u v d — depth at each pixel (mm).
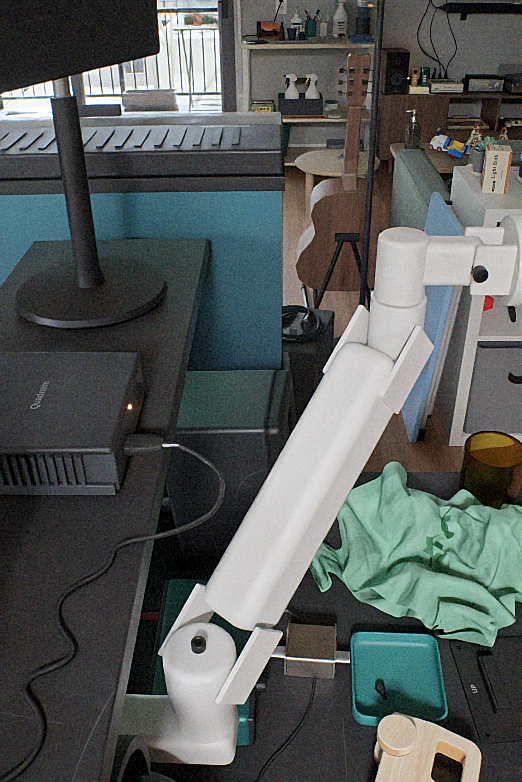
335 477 468
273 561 458
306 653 717
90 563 406
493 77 4537
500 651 744
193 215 832
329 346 2427
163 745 493
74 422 451
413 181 2660
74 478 442
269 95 4787
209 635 469
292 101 4518
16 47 497
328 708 697
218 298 890
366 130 4860
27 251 792
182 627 476
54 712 328
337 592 820
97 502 448
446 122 4461
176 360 591
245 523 475
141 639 769
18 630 367
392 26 4539
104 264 725
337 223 2730
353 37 4307
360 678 722
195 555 852
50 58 527
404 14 4499
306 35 4490
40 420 453
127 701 520
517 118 4806
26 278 732
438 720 666
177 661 453
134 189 815
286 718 689
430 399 2199
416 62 4656
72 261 738
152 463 480
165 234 846
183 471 778
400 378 478
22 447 431
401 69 4334
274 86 4755
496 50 4603
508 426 2245
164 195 820
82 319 630
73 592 388
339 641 763
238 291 885
